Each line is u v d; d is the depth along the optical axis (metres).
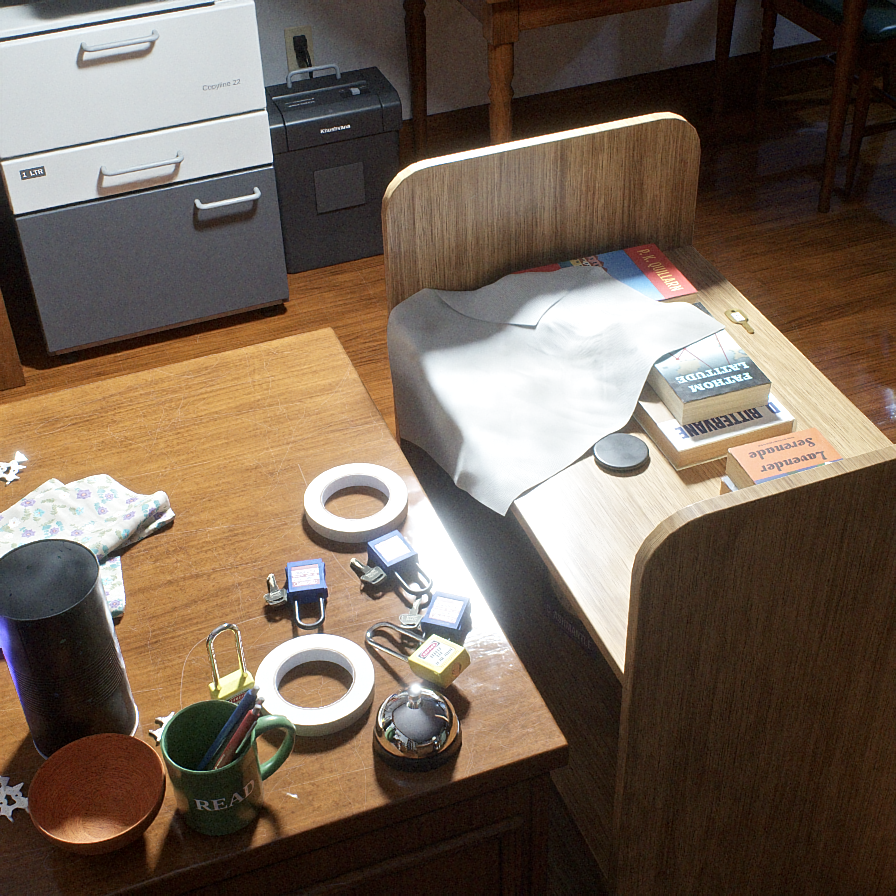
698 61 3.911
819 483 1.212
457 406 1.632
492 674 1.364
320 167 3.218
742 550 1.228
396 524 1.531
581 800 1.608
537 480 1.526
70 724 1.251
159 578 1.483
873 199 3.585
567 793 1.616
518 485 1.518
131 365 3.101
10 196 2.800
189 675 1.374
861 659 1.406
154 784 1.237
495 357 1.709
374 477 1.577
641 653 1.263
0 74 2.647
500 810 1.318
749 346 1.715
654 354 1.593
